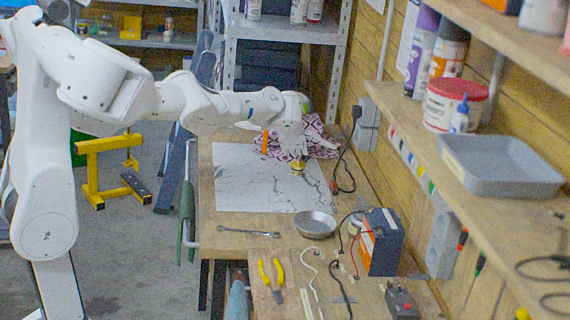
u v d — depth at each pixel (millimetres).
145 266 2994
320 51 3161
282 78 2730
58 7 1381
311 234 1678
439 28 1231
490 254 829
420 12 1283
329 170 2110
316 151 2215
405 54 1775
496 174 1036
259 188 1937
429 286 1559
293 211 1830
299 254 1572
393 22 1914
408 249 1711
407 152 1303
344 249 1614
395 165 1844
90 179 3409
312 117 2326
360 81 2251
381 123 1993
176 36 5120
